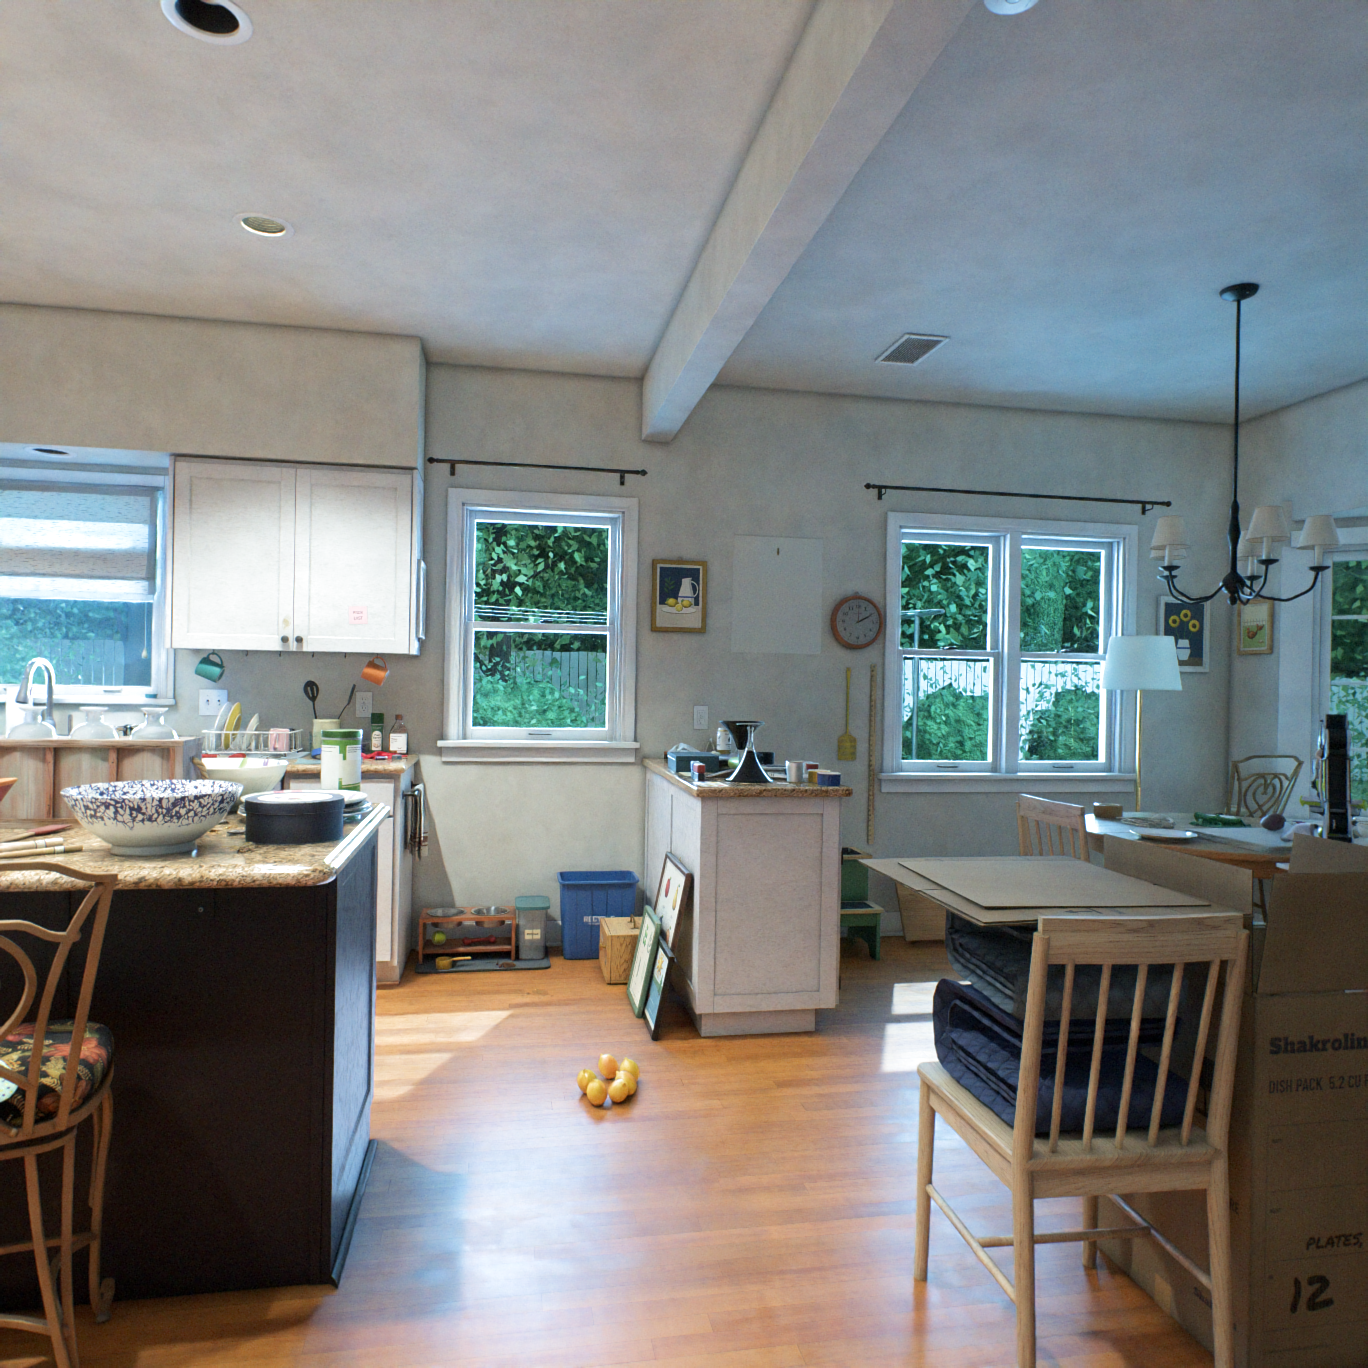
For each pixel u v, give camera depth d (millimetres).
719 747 4409
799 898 3475
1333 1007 1776
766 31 2183
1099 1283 2054
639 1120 2781
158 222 3159
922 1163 2048
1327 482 4686
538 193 2926
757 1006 3441
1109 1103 1744
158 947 1944
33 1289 1906
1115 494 5158
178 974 1951
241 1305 1929
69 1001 1915
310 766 3810
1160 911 1724
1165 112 2459
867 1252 2151
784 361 4394
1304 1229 1768
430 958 4349
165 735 4308
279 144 2684
